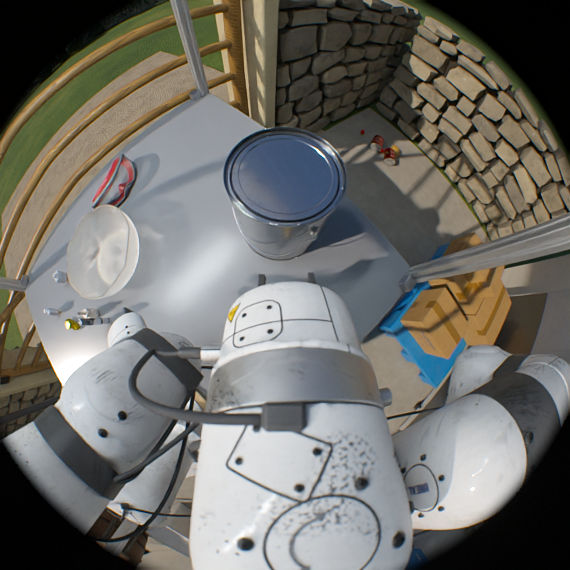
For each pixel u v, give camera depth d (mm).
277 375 64
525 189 760
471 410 59
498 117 608
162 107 543
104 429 78
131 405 99
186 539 706
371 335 1236
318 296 112
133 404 101
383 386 1204
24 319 1135
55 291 427
